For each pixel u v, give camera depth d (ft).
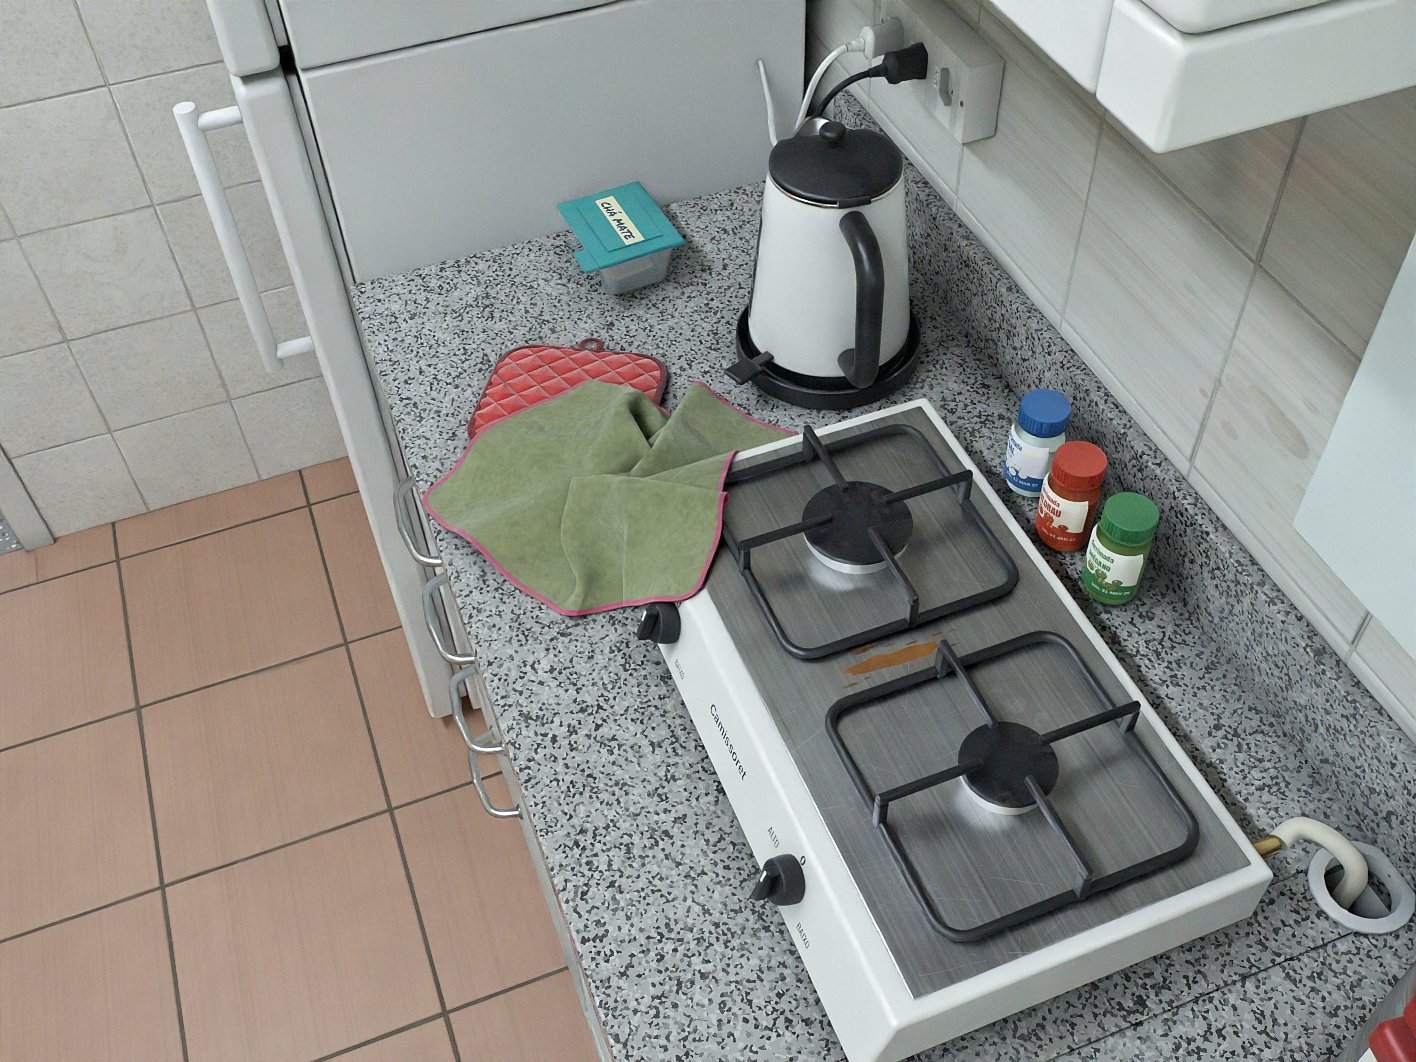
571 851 3.365
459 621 6.113
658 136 5.069
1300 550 3.363
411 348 4.615
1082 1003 3.077
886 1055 2.894
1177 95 1.089
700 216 5.050
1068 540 3.878
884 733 3.262
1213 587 3.635
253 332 5.174
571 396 4.319
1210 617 3.690
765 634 3.466
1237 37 1.071
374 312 4.745
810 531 3.594
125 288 7.151
